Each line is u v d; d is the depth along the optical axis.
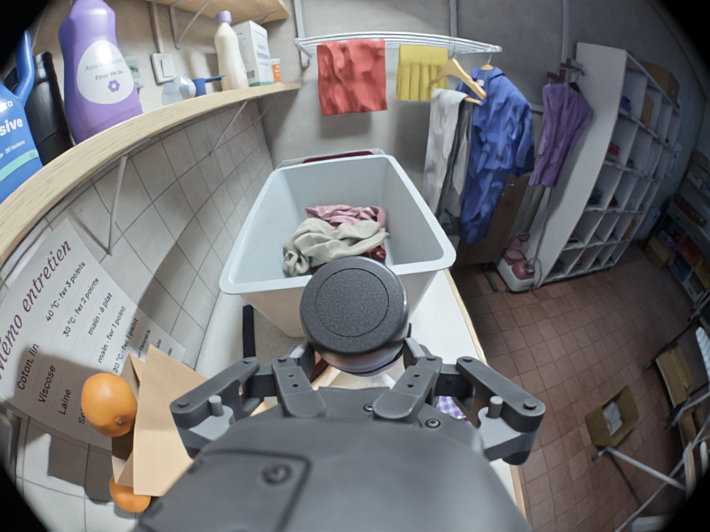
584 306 1.339
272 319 0.400
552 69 0.715
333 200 0.706
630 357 0.899
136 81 0.221
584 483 0.487
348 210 0.673
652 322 0.990
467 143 0.593
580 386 0.931
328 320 0.131
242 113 0.755
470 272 1.744
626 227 1.108
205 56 0.440
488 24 0.616
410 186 0.476
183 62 0.354
